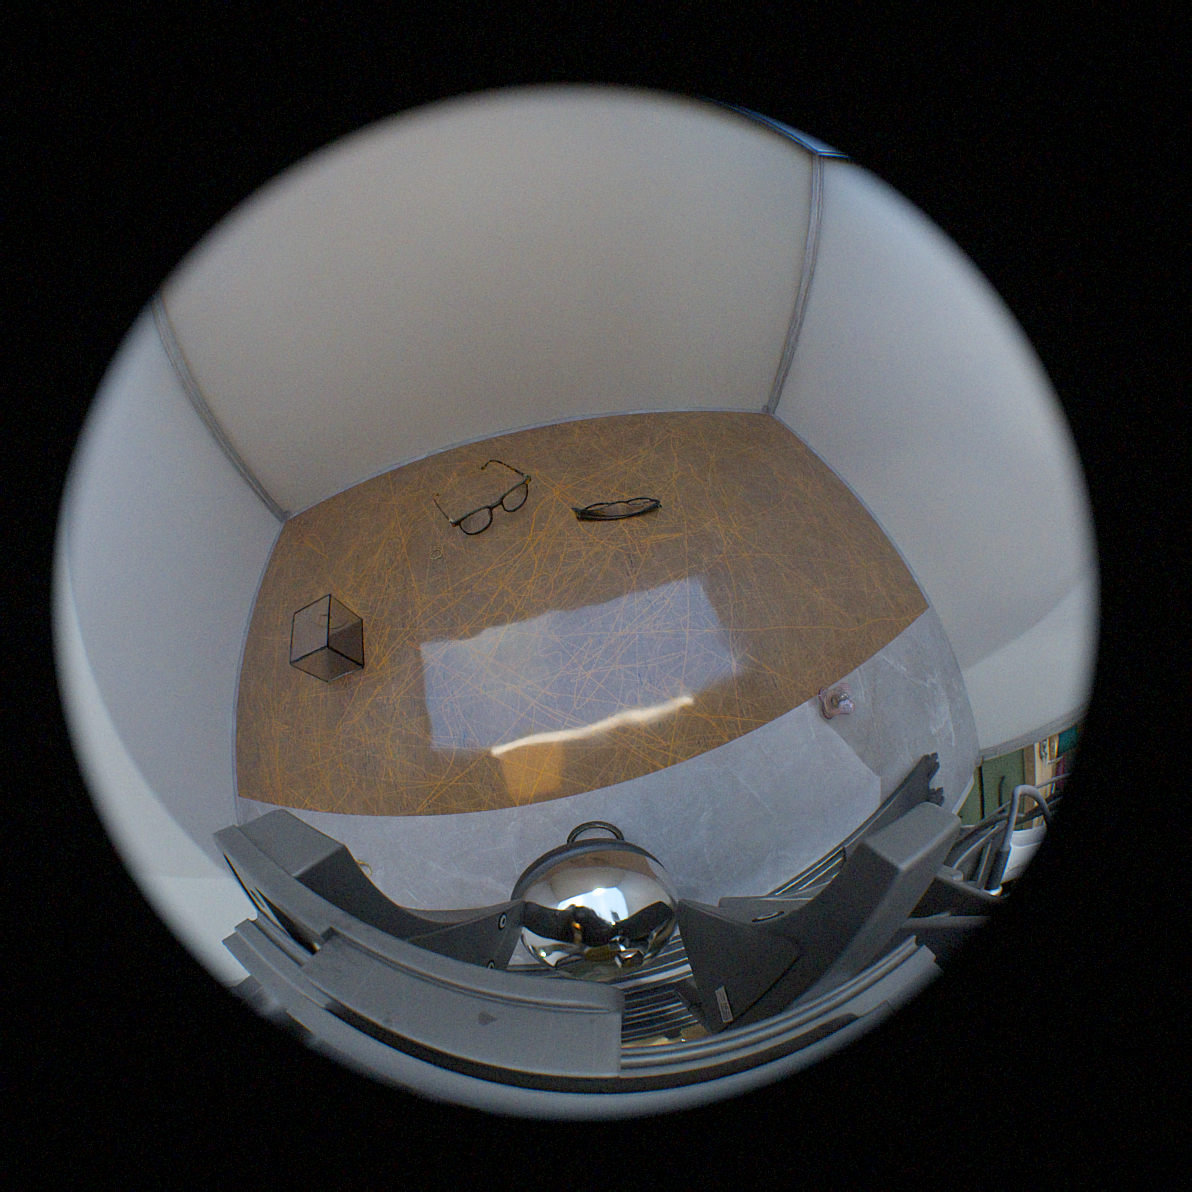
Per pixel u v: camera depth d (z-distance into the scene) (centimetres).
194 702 19.9
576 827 23.5
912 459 29.3
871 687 27.9
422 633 35.6
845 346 31.1
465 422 54.3
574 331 42.4
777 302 35.0
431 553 41.7
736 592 36.4
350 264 16.6
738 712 29.0
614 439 54.3
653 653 33.1
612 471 48.9
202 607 26.1
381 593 39.1
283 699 30.8
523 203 16.8
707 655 32.6
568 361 48.0
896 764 21.6
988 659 17.3
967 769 15.0
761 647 32.5
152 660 12.2
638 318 41.2
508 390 50.8
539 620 35.8
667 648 33.3
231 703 29.1
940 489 24.9
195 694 20.7
